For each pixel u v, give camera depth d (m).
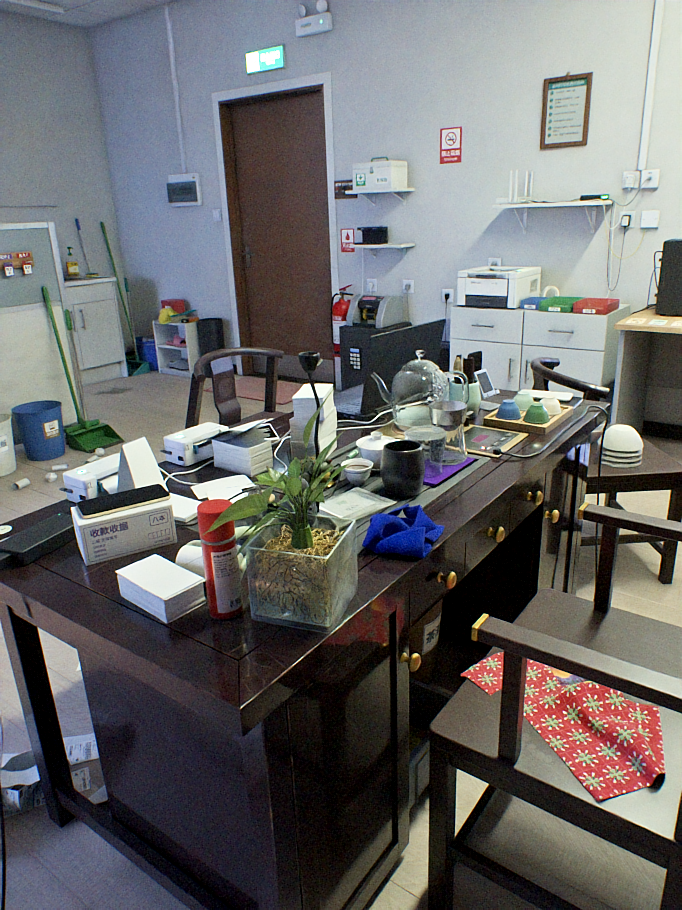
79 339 5.450
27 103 5.337
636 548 2.682
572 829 1.495
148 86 5.428
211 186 5.355
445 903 1.291
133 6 5.099
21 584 1.146
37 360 4.063
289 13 4.493
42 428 3.836
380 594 1.080
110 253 6.085
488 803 1.432
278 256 5.287
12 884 1.419
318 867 1.136
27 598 1.111
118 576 1.084
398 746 1.310
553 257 3.962
